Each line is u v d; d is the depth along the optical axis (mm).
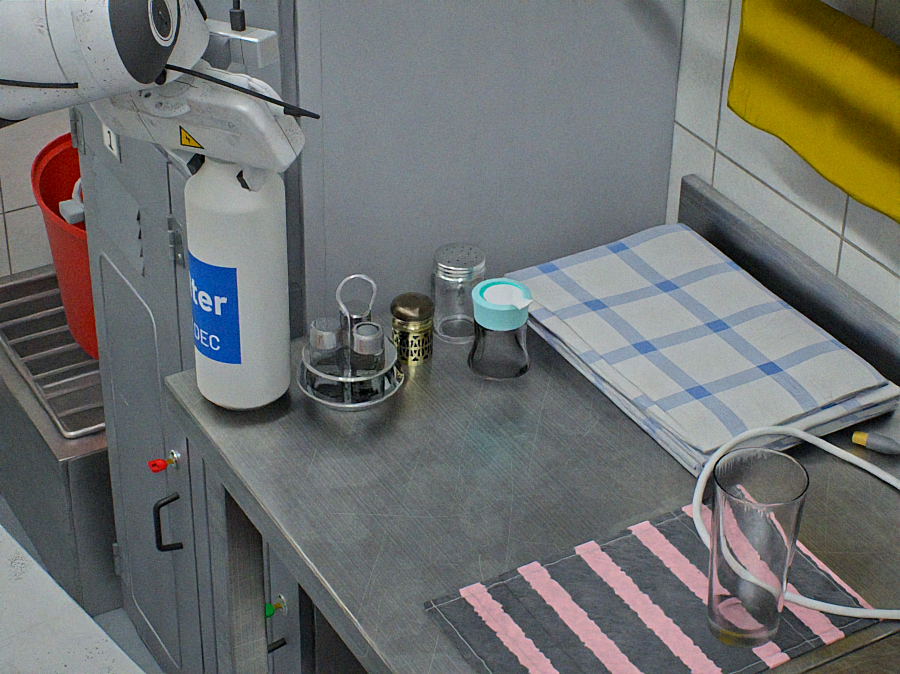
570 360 1837
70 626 1484
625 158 2032
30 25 1391
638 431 1751
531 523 1639
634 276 1923
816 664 1501
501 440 1737
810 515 1653
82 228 3005
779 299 1894
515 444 1732
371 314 1959
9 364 2883
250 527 1871
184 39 1516
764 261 1935
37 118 3007
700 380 1772
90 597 2843
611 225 2069
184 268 2151
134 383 2443
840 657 1513
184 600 2503
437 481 1686
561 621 1534
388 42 1808
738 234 1962
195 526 2374
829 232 1862
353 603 1551
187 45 1520
